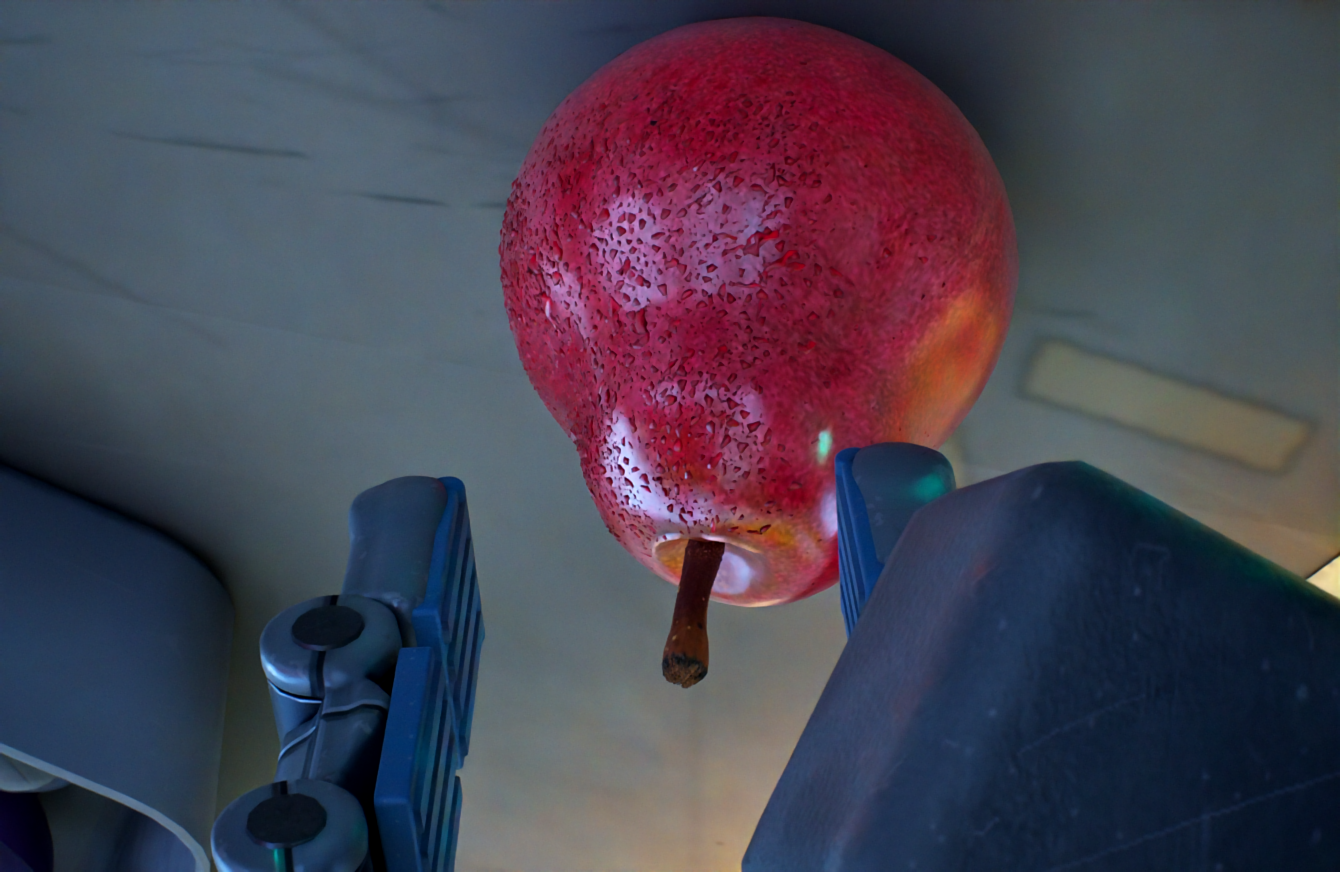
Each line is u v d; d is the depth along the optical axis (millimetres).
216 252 431
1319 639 103
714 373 309
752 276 314
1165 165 365
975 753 100
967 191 329
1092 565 102
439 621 257
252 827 224
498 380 443
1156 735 102
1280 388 398
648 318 317
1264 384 398
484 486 470
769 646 492
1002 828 100
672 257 317
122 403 475
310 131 401
